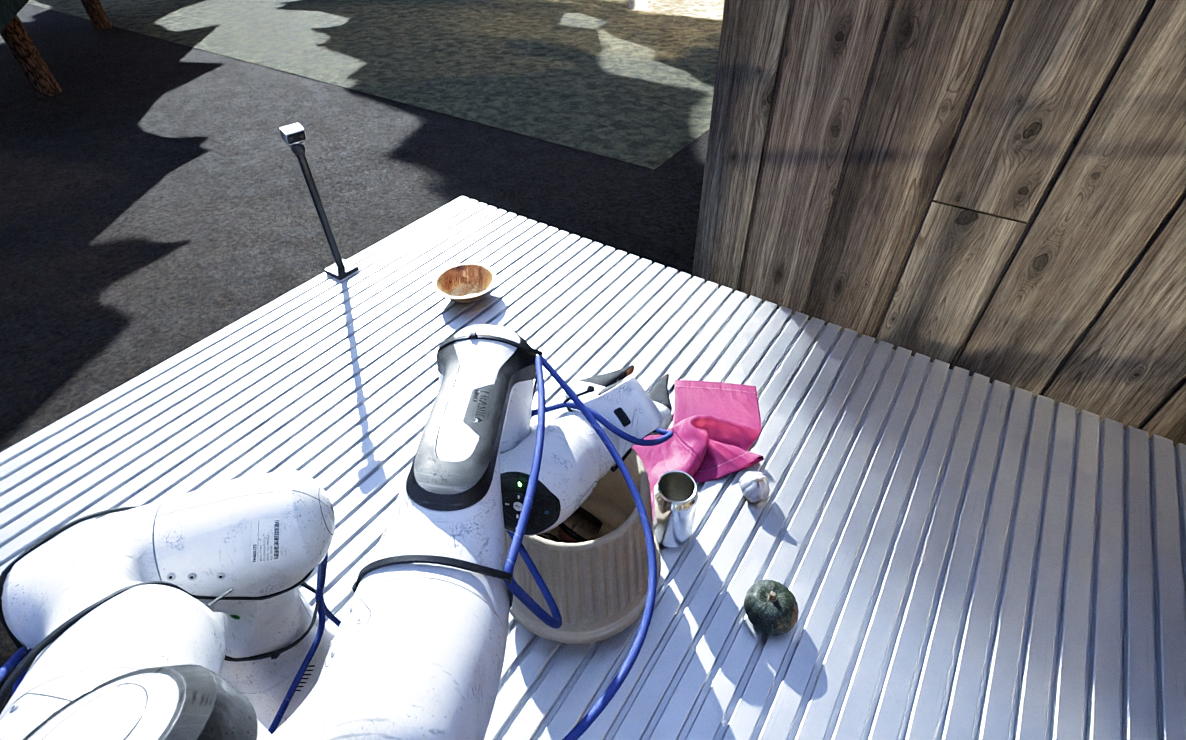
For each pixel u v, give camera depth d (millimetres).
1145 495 979
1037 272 1227
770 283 1604
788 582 882
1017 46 1040
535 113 4826
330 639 718
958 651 807
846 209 1373
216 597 512
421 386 1180
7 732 322
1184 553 908
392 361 1236
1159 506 963
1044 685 764
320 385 1195
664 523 866
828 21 1178
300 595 646
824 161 1340
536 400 1149
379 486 1002
